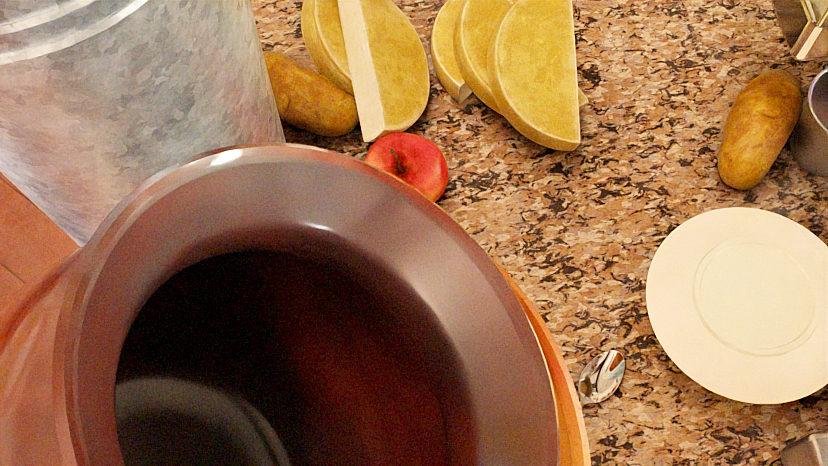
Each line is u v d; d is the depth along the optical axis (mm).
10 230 1777
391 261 364
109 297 286
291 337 486
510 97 724
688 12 833
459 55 761
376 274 369
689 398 692
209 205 322
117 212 288
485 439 349
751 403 689
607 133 785
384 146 722
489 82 743
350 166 348
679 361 639
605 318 718
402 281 367
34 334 319
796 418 684
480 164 775
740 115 737
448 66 782
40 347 315
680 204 756
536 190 764
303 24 779
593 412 689
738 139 730
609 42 822
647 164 772
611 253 740
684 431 682
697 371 634
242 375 500
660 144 779
